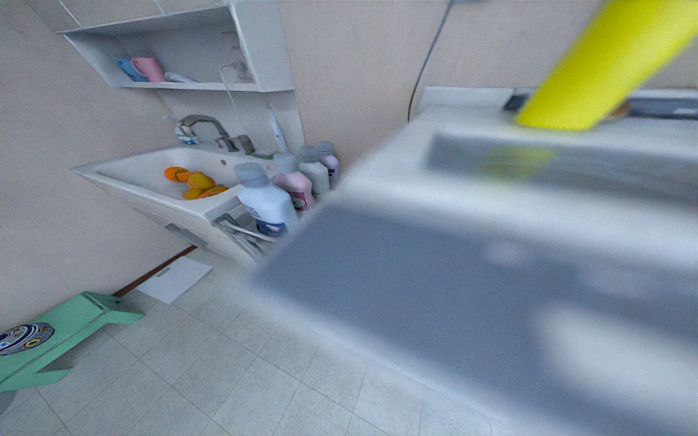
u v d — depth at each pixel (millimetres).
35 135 584
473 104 327
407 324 54
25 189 606
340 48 427
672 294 62
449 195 83
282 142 620
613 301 60
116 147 746
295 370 721
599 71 150
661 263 68
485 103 320
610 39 139
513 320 55
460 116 252
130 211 864
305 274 68
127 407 639
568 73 163
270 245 85
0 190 569
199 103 731
